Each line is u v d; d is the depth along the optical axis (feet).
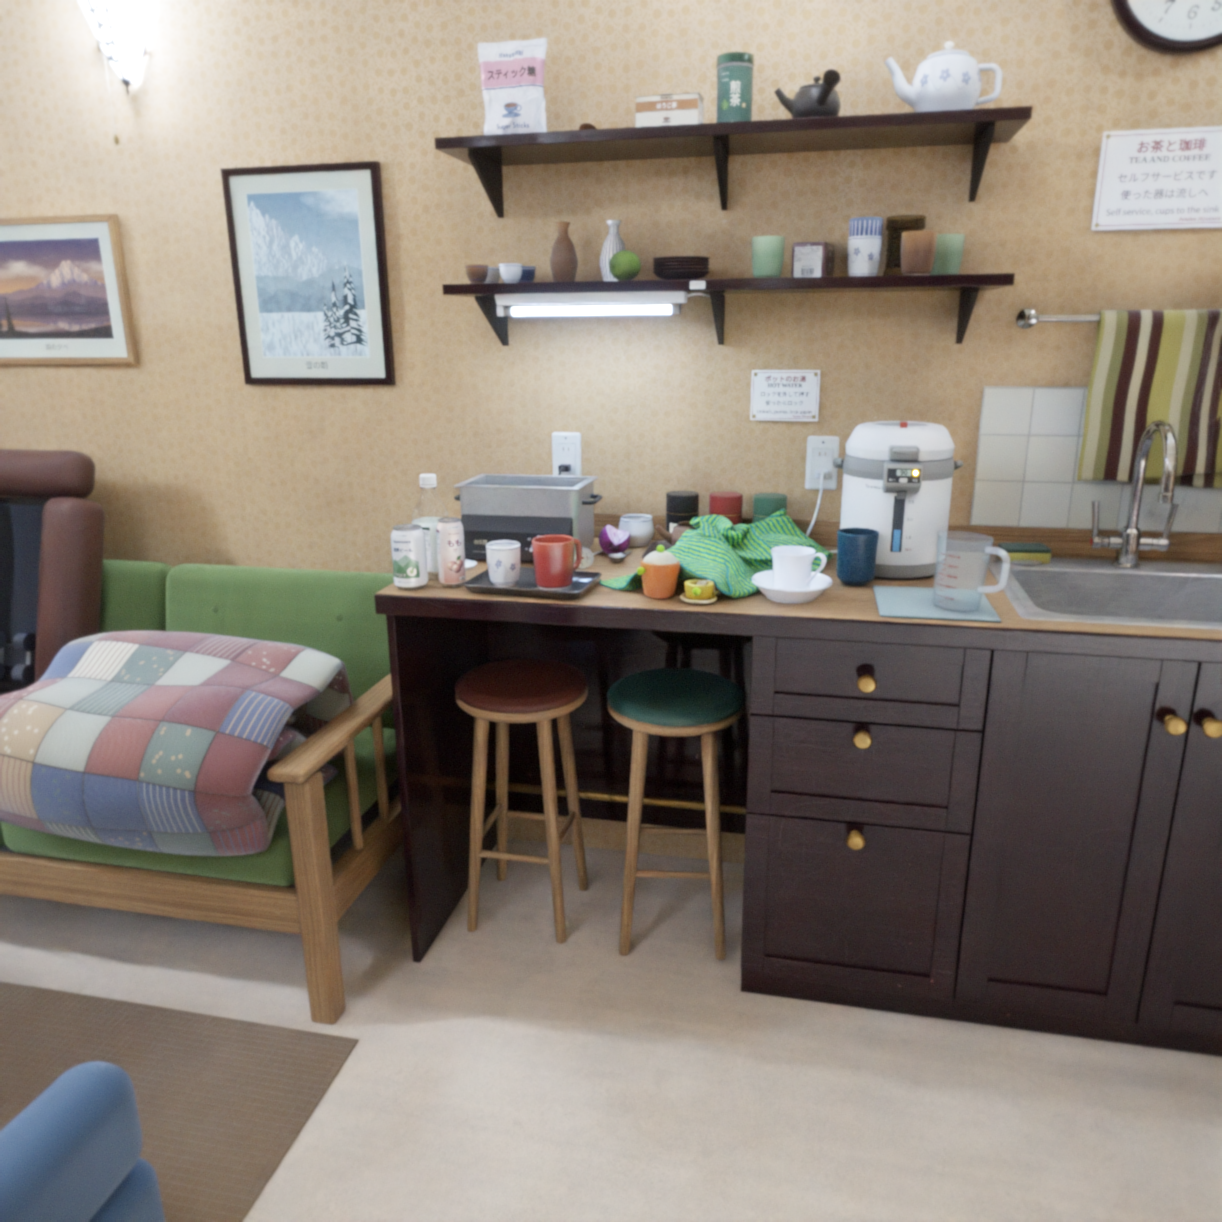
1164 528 6.382
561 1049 6.065
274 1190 5.085
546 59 6.723
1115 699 5.352
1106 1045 6.061
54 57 7.488
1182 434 6.235
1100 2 5.945
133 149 7.558
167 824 5.684
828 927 6.139
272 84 7.183
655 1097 5.680
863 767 5.785
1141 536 6.397
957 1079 5.797
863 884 6.001
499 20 6.719
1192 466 6.294
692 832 7.392
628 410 7.287
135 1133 3.667
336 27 6.969
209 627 7.861
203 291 7.764
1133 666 5.257
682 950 7.021
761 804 5.971
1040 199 6.311
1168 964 5.689
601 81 6.686
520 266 6.606
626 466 7.412
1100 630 5.162
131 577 8.033
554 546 5.883
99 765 5.637
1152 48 5.903
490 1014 6.381
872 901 6.021
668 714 6.341
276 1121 5.515
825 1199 5.006
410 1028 6.259
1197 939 5.635
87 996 6.568
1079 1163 5.209
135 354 8.011
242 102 7.269
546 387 7.375
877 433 6.051
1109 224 6.245
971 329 6.618
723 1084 5.773
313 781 5.831
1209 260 6.201
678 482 7.359
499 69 6.429
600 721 7.980
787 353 6.923
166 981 6.732
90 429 8.350
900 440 5.971
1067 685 5.388
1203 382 6.134
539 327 7.258
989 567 6.490
